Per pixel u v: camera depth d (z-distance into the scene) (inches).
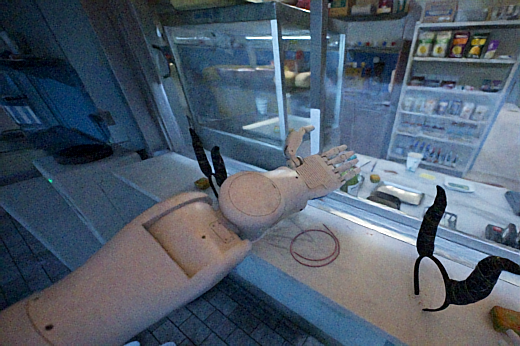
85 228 53.43
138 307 6.84
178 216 8.22
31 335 5.65
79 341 6.12
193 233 8.19
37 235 47.09
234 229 9.71
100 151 40.67
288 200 10.79
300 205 12.23
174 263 7.43
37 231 46.78
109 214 43.01
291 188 11.10
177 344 47.48
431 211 14.08
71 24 36.91
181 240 8.01
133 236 7.32
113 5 28.29
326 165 15.15
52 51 47.70
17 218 44.07
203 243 8.19
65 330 5.99
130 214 46.13
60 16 37.59
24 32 51.16
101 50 29.21
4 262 64.18
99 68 39.57
